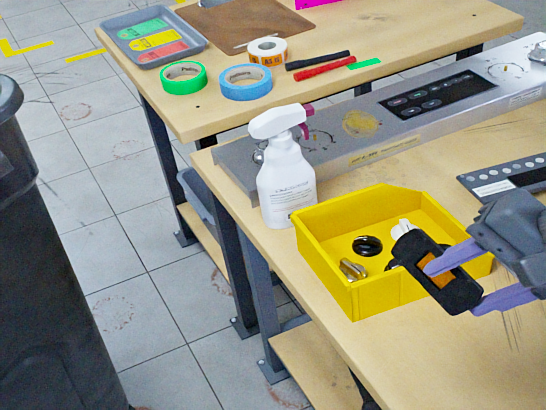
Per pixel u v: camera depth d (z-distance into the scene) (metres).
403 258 0.729
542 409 0.894
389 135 1.286
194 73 1.563
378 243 1.112
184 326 2.072
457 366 0.952
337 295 1.041
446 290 0.693
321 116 1.362
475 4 1.645
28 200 1.218
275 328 1.761
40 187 2.694
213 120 1.417
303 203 1.161
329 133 1.315
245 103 1.450
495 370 0.941
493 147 1.293
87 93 3.202
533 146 1.281
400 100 1.366
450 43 1.534
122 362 2.004
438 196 1.210
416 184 1.241
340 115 1.356
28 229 1.237
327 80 1.477
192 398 1.883
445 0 1.681
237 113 1.427
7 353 1.298
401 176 1.263
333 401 1.616
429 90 1.379
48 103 3.178
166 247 2.341
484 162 1.264
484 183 1.180
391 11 1.676
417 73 2.966
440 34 1.561
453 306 0.687
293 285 1.097
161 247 2.345
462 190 1.214
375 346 0.990
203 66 1.527
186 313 2.109
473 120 1.343
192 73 1.566
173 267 2.265
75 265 2.334
